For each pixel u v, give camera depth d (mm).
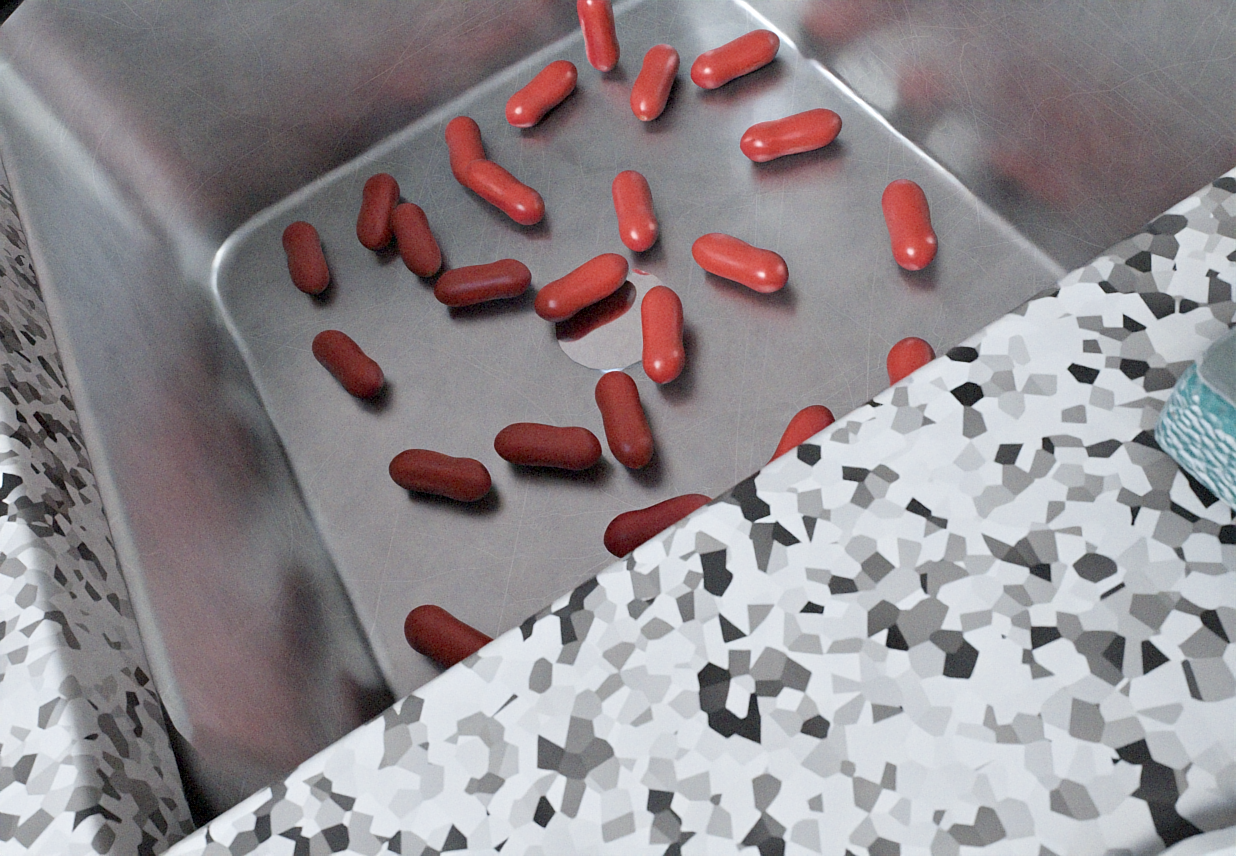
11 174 313
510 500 371
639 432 356
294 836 155
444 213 455
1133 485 152
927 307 371
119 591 216
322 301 445
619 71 475
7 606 190
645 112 442
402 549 372
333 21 427
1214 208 173
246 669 248
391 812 154
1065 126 318
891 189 384
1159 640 141
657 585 162
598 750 151
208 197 455
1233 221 171
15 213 294
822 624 153
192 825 188
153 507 254
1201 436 140
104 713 183
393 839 151
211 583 259
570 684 157
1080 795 133
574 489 367
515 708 157
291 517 361
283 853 154
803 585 156
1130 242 174
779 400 366
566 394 390
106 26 383
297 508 376
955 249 381
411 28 448
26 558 195
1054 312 170
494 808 150
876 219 397
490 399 397
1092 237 339
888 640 149
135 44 393
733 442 362
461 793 153
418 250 425
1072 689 140
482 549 364
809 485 165
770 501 165
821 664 150
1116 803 132
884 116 418
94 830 164
